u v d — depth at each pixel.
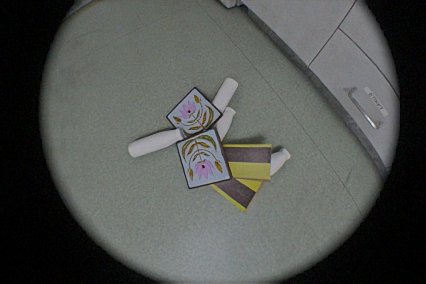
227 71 0.683
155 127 0.594
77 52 0.745
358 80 0.413
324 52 0.474
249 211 0.489
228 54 0.716
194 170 0.501
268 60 0.703
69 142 0.570
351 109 0.481
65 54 0.746
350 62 0.411
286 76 0.672
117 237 0.452
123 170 0.536
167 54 0.720
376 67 0.347
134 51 0.731
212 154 0.479
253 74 0.676
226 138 0.577
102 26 0.809
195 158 0.503
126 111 0.618
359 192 0.495
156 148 0.518
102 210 0.483
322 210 0.482
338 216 0.471
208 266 0.428
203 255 0.441
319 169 0.532
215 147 0.477
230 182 0.470
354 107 0.467
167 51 0.726
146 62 0.705
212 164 0.476
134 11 0.845
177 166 0.542
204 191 0.513
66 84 0.672
